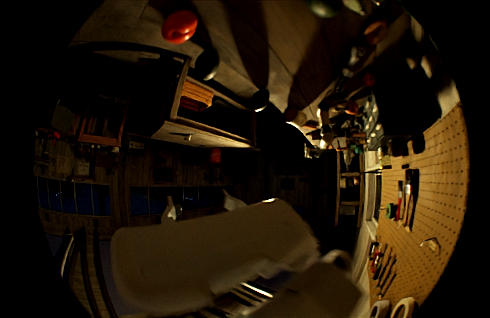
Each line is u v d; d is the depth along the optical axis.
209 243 0.095
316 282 0.059
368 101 0.403
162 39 0.721
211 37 0.241
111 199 1.586
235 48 0.290
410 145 0.263
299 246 0.110
